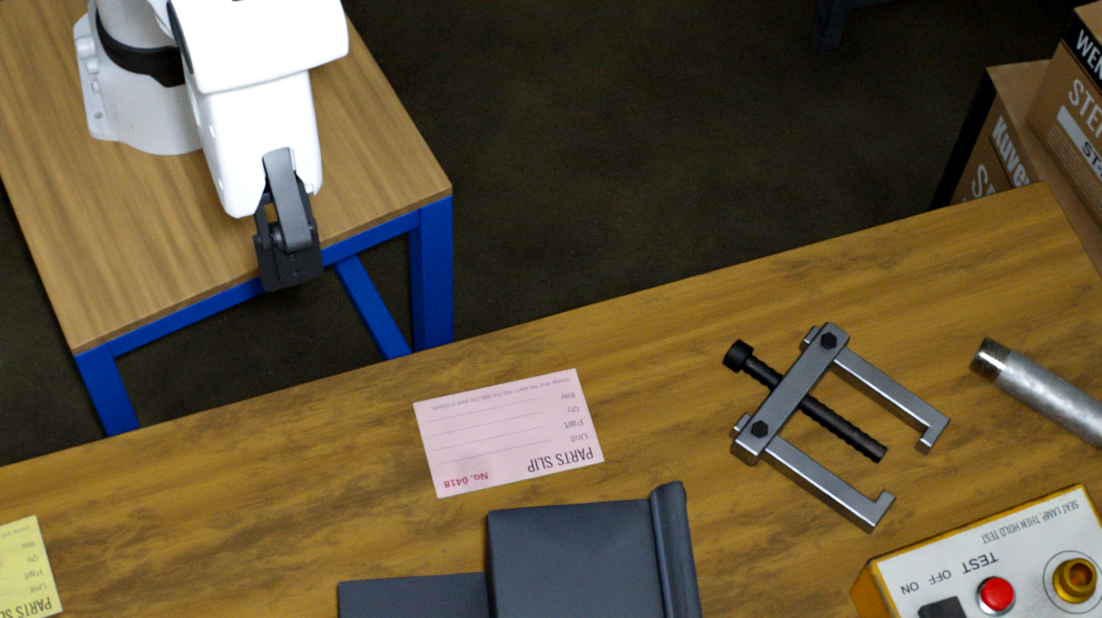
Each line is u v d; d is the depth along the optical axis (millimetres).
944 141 2336
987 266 1309
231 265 1418
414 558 1150
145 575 1129
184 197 1453
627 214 2233
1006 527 1119
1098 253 1835
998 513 1128
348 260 2010
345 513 1164
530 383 1226
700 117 2329
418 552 1152
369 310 1975
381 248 2182
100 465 1171
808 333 1241
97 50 1431
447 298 1643
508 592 917
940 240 1319
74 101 1504
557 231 2212
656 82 2358
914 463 1211
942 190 2189
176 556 1138
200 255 1422
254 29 610
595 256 2195
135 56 1369
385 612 1007
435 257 1565
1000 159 1985
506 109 2316
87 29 1540
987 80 1977
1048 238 1328
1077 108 1810
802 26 2434
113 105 1440
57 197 1446
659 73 2367
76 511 1150
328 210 1454
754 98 2354
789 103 2353
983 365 1231
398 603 1011
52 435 2008
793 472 1183
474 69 2351
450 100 2319
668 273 2188
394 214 1464
